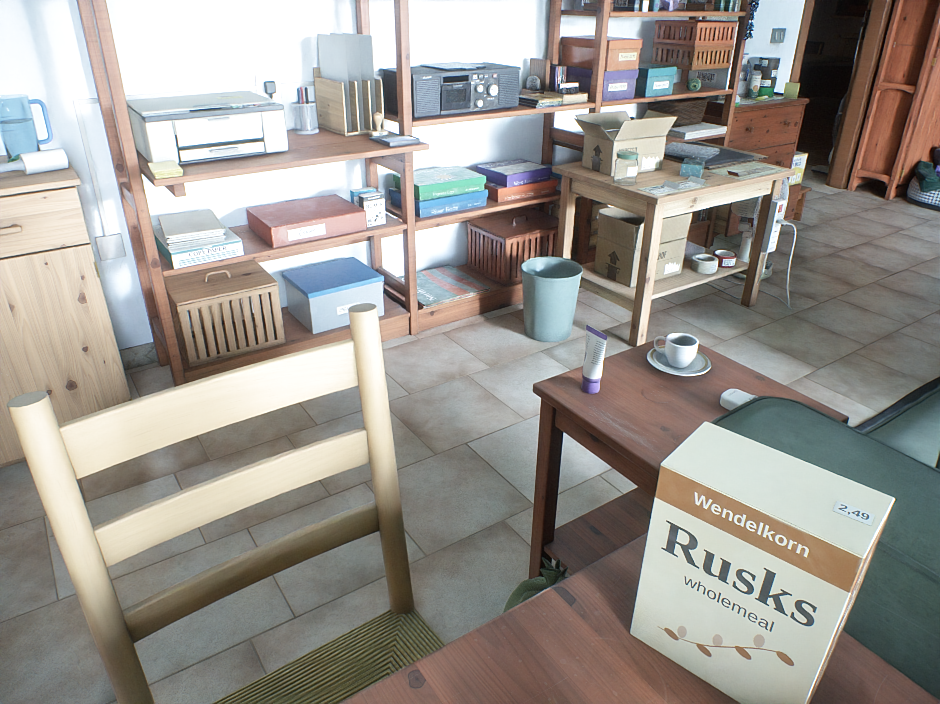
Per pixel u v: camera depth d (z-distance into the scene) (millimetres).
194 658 1366
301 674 836
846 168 4600
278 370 735
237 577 780
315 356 754
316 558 1614
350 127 2267
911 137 4256
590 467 1928
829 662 513
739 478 442
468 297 2729
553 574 1178
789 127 3552
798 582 415
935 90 4172
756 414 746
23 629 1419
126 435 660
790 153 3650
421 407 2198
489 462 1947
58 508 621
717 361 1324
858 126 4477
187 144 1869
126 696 713
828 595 404
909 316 2835
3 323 1714
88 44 1913
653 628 516
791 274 3245
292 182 2475
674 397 1207
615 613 555
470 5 2586
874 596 587
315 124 2302
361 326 760
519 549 1645
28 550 1622
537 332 2592
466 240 3027
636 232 2825
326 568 1586
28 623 1433
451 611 1479
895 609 573
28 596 1498
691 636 492
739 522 430
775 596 430
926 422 1089
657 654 520
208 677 1329
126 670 704
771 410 752
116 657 694
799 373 2405
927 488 627
